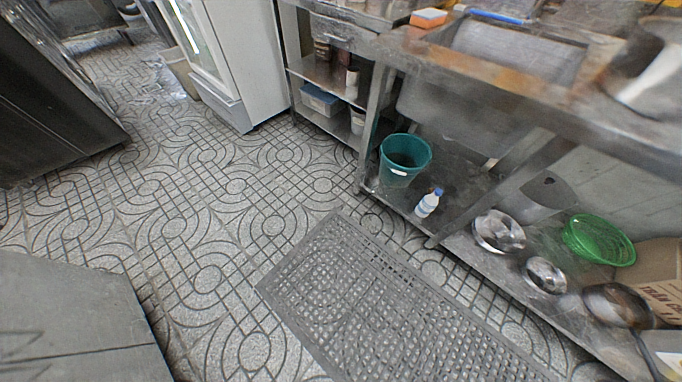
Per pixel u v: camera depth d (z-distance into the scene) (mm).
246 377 758
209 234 1085
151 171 1330
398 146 1072
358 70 1064
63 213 1138
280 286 944
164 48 2473
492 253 885
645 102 356
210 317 867
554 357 806
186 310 879
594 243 916
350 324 863
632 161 346
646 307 703
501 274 834
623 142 340
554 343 833
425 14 595
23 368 359
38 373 391
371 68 1248
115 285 751
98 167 1342
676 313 702
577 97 398
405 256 1037
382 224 1139
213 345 811
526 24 663
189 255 1018
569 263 864
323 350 804
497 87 417
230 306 892
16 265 510
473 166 1184
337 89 1096
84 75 1571
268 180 1304
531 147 979
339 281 962
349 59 1202
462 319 880
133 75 2072
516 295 792
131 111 1710
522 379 761
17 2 1331
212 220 1133
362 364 787
